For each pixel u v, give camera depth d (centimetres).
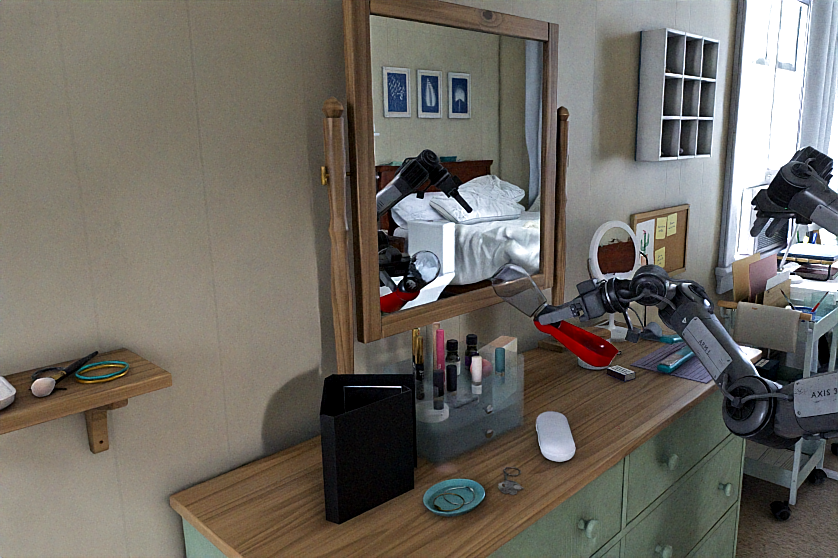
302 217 120.2
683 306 115.7
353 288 131.4
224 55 105.2
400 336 142.9
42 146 88.4
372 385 110.2
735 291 238.1
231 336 113.0
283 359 121.5
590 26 179.9
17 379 87.0
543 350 174.3
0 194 85.7
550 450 112.7
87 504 99.2
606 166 196.3
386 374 109.7
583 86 181.5
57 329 92.9
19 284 88.7
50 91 88.2
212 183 106.7
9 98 85.0
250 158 111.0
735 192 270.4
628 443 120.4
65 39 88.7
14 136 85.9
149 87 97.5
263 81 110.8
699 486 155.6
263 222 114.5
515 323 173.4
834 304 249.0
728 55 250.7
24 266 88.8
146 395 103.6
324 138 113.6
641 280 118.4
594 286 125.1
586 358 126.1
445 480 106.3
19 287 88.7
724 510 171.9
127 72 95.0
